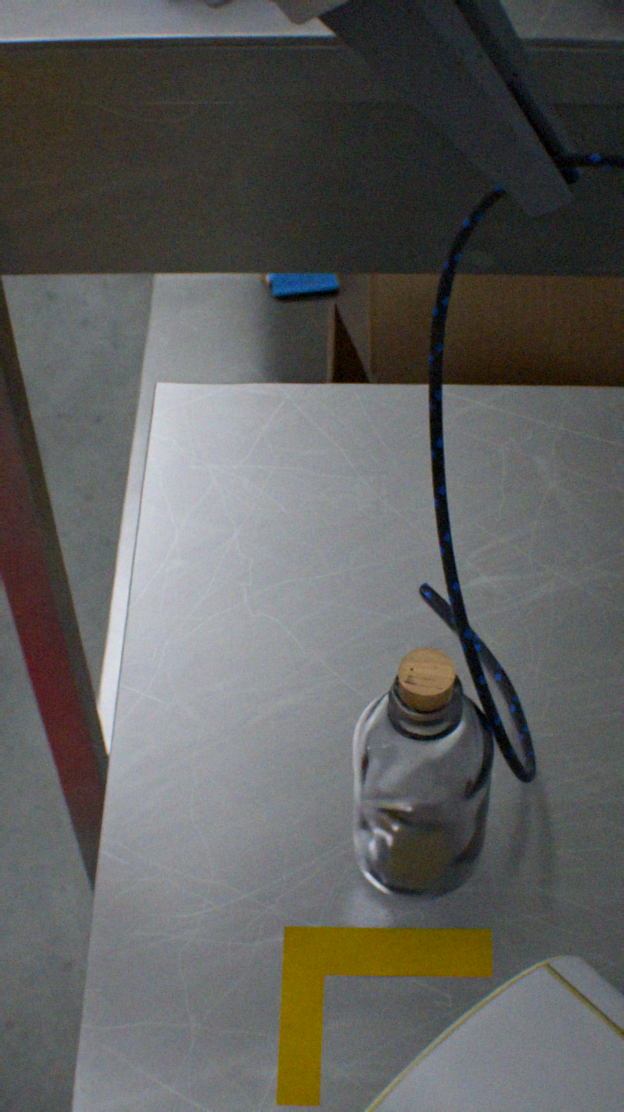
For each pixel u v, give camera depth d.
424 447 0.637
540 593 0.594
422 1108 0.377
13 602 0.976
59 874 1.418
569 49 0.668
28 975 1.360
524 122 0.413
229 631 0.588
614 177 0.749
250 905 0.523
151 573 0.604
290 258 0.795
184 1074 0.489
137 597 0.598
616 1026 0.398
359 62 0.678
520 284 1.284
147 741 0.561
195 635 0.587
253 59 0.678
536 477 0.627
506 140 0.412
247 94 0.692
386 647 0.582
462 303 1.296
